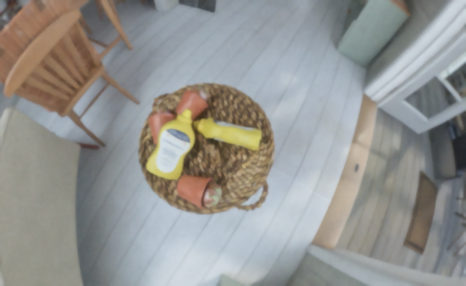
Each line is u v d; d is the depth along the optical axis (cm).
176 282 84.1
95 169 102.1
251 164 53.0
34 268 33.2
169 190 50.0
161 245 90.7
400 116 114.8
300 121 115.6
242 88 121.7
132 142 108.4
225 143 54.8
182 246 91.2
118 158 104.9
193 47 133.0
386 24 87.0
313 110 118.5
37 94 52.5
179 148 45.6
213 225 95.5
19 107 116.6
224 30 140.2
